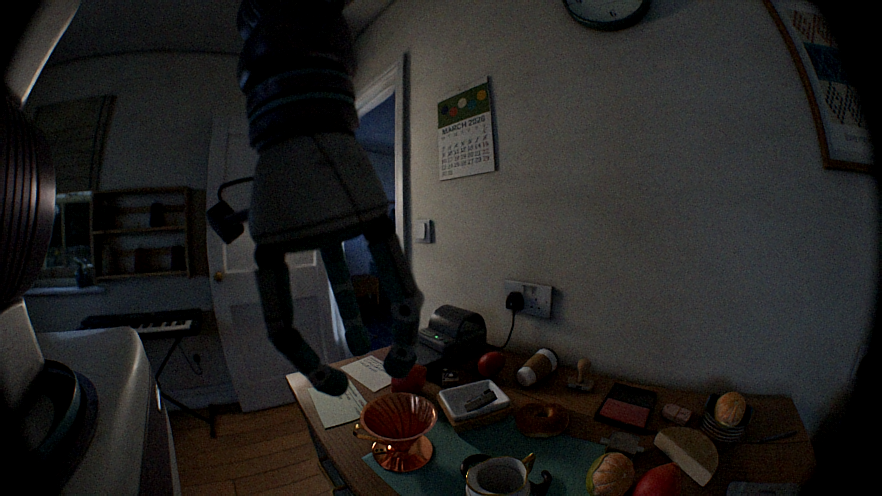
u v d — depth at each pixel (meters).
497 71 0.682
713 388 0.266
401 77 1.016
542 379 0.516
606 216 0.501
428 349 0.643
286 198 0.092
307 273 1.598
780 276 0.170
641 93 0.394
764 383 0.154
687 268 0.358
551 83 0.562
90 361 0.053
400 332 0.130
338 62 0.103
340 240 0.107
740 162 0.242
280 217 0.092
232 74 1.271
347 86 0.107
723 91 0.236
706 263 0.323
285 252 0.104
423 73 0.934
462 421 0.364
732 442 0.120
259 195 0.095
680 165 0.357
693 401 0.269
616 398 0.366
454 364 0.629
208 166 1.144
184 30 0.779
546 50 0.552
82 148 0.519
